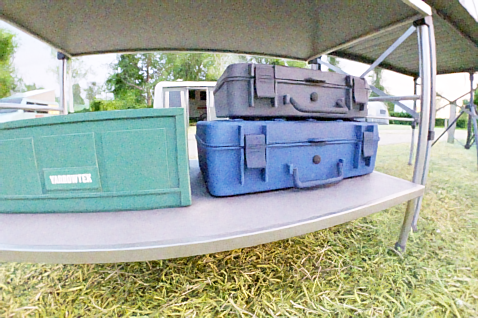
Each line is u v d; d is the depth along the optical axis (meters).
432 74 0.400
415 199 0.372
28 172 0.228
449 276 0.288
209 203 0.324
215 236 0.228
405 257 0.379
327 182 0.370
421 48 0.320
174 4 0.341
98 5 0.295
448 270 0.305
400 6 0.290
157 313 0.278
